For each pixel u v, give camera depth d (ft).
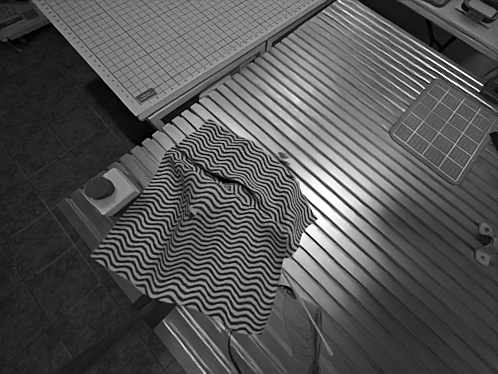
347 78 1.616
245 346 1.002
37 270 3.573
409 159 1.424
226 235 1.093
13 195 3.955
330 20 1.828
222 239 1.093
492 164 1.450
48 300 3.441
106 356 3.251
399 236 1.231
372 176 1.350
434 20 2.934
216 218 1.028
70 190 4.057
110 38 1.778
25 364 3.154
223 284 1.081
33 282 3.511
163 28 1.858
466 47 4.408
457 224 1.312
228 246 1.117
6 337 3.245
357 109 1.543
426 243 1.228
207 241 1.067
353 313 1.080
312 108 1.523
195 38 1.844
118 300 3.507
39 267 3.590
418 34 4.850
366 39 1.778
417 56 1.751
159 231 1.145
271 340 1.018
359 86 1.597
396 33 1.830
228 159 1.238
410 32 4.935
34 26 4.950
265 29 1.941
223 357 1.014
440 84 1.652
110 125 4.581
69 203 1.169
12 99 4.631
